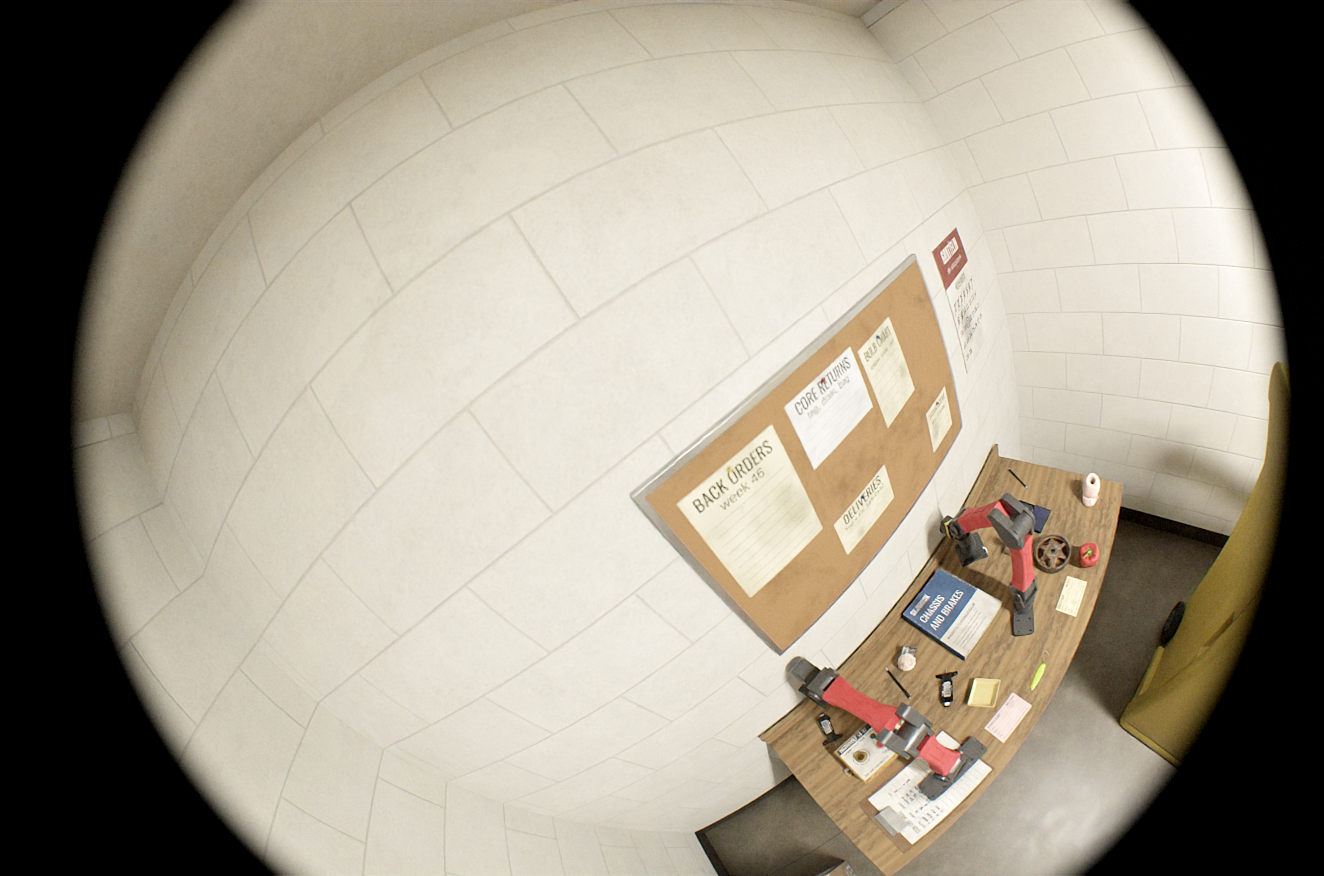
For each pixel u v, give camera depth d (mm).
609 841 550
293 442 300
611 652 536
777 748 720
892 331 673
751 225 535
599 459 491
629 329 485
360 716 333
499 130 362
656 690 586
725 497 554
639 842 611
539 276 428
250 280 221
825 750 637
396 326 359
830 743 650
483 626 445
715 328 534
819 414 609
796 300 586
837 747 626
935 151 774
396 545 384
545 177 405
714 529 555
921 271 712
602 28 370
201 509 181
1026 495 844
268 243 227
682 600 575
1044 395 1049
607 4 355
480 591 441
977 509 697
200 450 186
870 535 731
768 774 863
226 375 218
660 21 403
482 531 437
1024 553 525
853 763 525
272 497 280
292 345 285
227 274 187
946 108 688
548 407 456
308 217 258
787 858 573
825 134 578
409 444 385
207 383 191
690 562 549
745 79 491
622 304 476
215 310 184
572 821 562
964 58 458
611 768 579
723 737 698
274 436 281
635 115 434
